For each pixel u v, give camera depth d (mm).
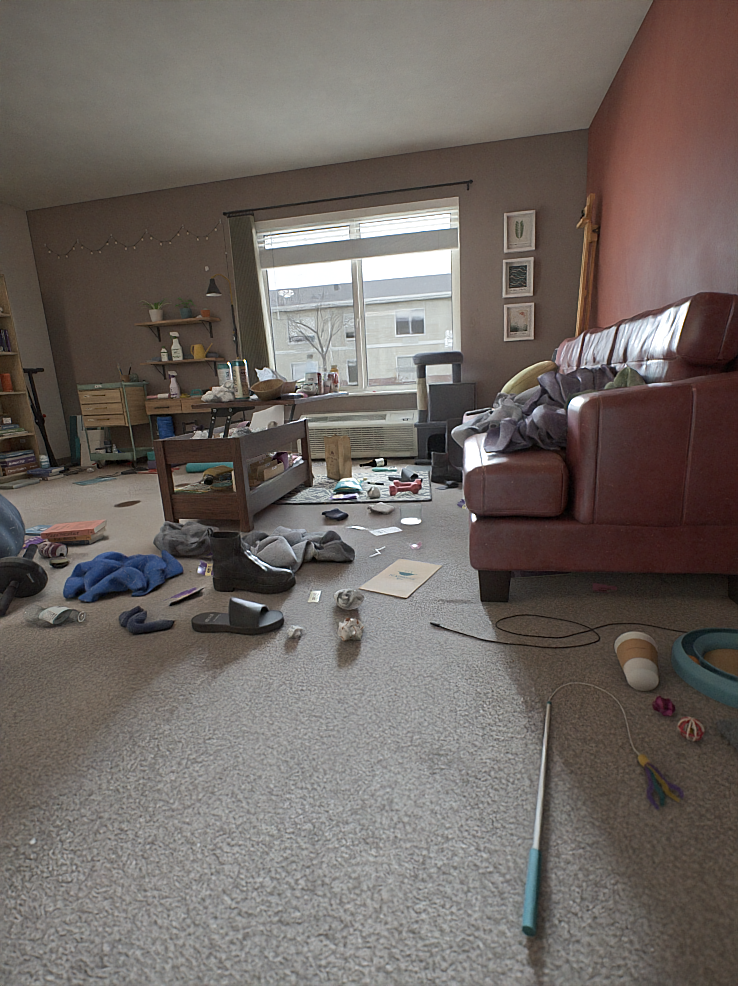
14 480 4076
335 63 2674
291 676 1156
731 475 1225
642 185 2507
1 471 3953
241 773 871
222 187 4128
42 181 3915
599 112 3255
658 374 1471
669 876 650
